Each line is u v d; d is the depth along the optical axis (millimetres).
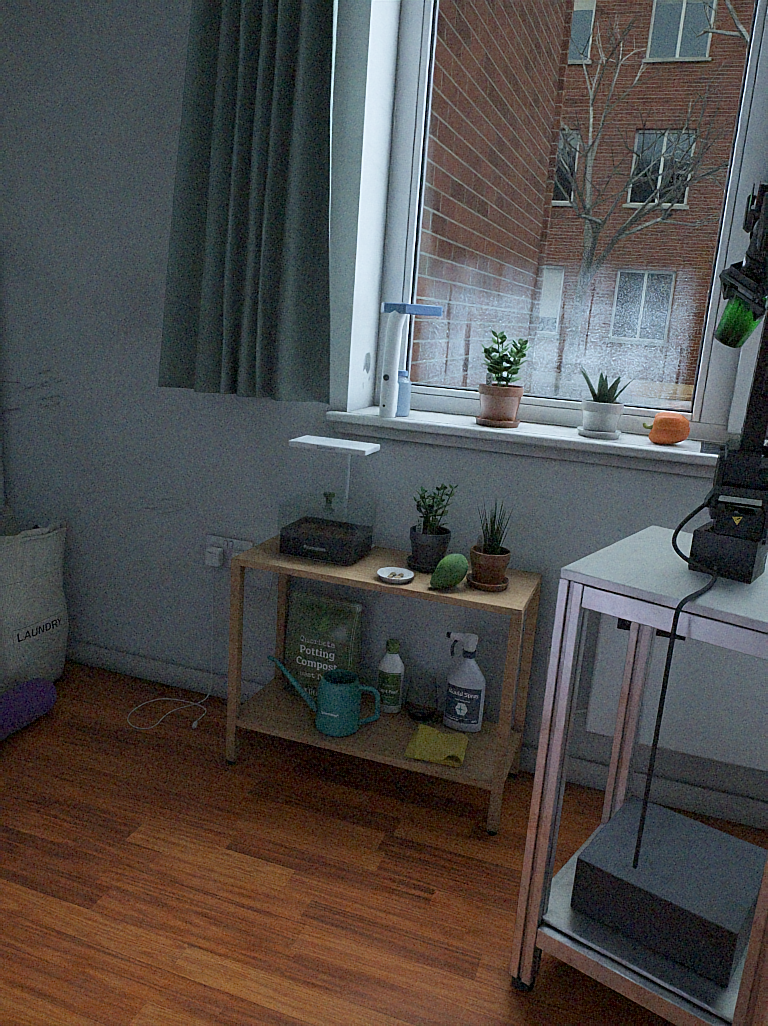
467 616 2107
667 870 1388
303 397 1975
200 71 1911
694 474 1841
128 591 2456
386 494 2114
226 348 1952
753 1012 1178
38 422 2442
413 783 2039
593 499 1939
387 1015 1361
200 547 2338
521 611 1724
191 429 2270
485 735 2038
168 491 2336
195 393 2243
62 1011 1324
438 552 1924
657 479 1882
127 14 2087
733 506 1312
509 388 1981
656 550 1401
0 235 2353
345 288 2039
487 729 2068
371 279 2135
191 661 2430
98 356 2324
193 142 1942
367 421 2048
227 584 2333
